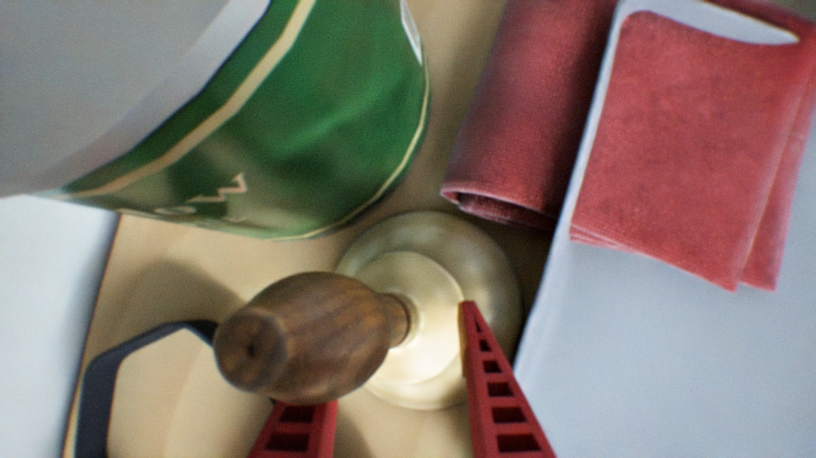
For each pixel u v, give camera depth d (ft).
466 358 0.501
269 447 0.388
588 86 0.681
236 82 0.337
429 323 0.577
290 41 0.354
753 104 0.656
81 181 0.335
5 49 0.310
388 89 0.562
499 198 0.719
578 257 0.719
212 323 0.809
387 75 0.542
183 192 0.426
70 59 0.296
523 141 0.677
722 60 0.659
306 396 0.301
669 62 0.672
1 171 0.295
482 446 0.391
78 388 0.868
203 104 0.328
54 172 0.296
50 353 0.873
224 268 0.835
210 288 0.837
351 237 0.803
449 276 0.601
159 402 0.836
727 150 0.660
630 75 0.680
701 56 0.665
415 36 0.664
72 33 0.298
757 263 0.652
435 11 0.814
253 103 0.368
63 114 0.292
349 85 0.471
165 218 0.506
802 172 0.674
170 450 0.825
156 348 0.845
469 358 0.483
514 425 0.402
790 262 0.667
